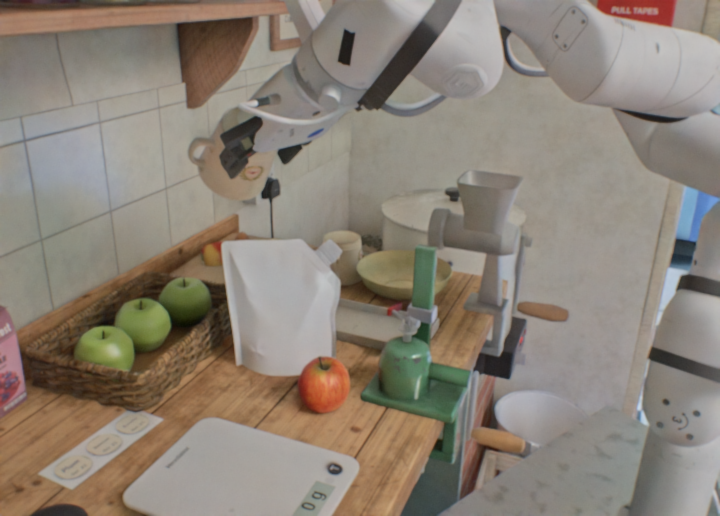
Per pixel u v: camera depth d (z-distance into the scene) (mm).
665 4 1613
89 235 1119
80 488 767
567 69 663
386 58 590
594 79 639
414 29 559
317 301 970
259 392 950
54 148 1021
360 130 2077
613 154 1816
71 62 1034
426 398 919
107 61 1102
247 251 948
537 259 2001
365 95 631
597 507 1028
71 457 812
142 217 1236
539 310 1159
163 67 1233
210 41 1232
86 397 922
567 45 655
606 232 1895
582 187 1877
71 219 1077
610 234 1892
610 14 1666
